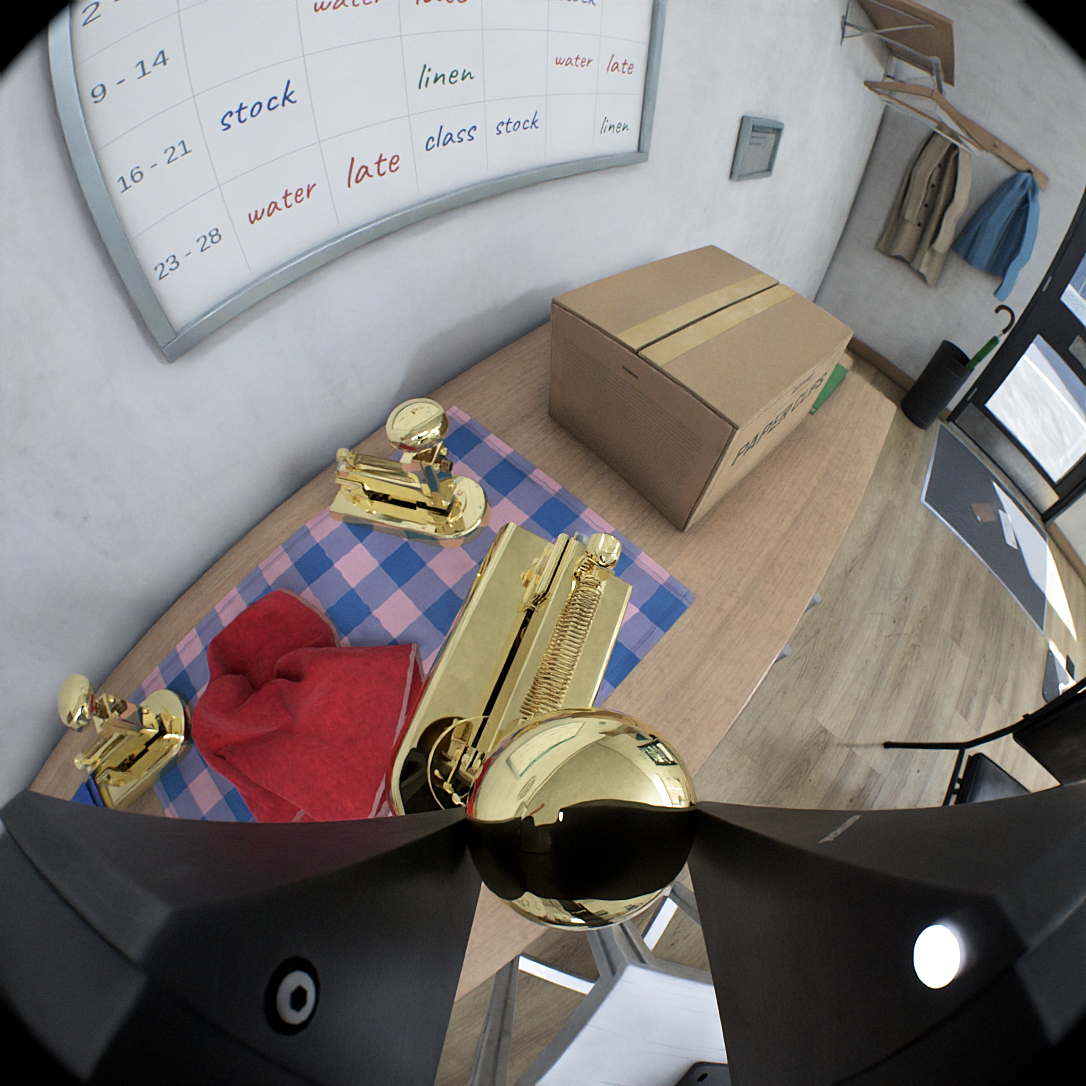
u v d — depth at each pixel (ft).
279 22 0.347
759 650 1.192
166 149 0.428
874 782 3.403
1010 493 5.394
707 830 0.226
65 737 0.890
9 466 0.510
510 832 0.209
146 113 0.316
